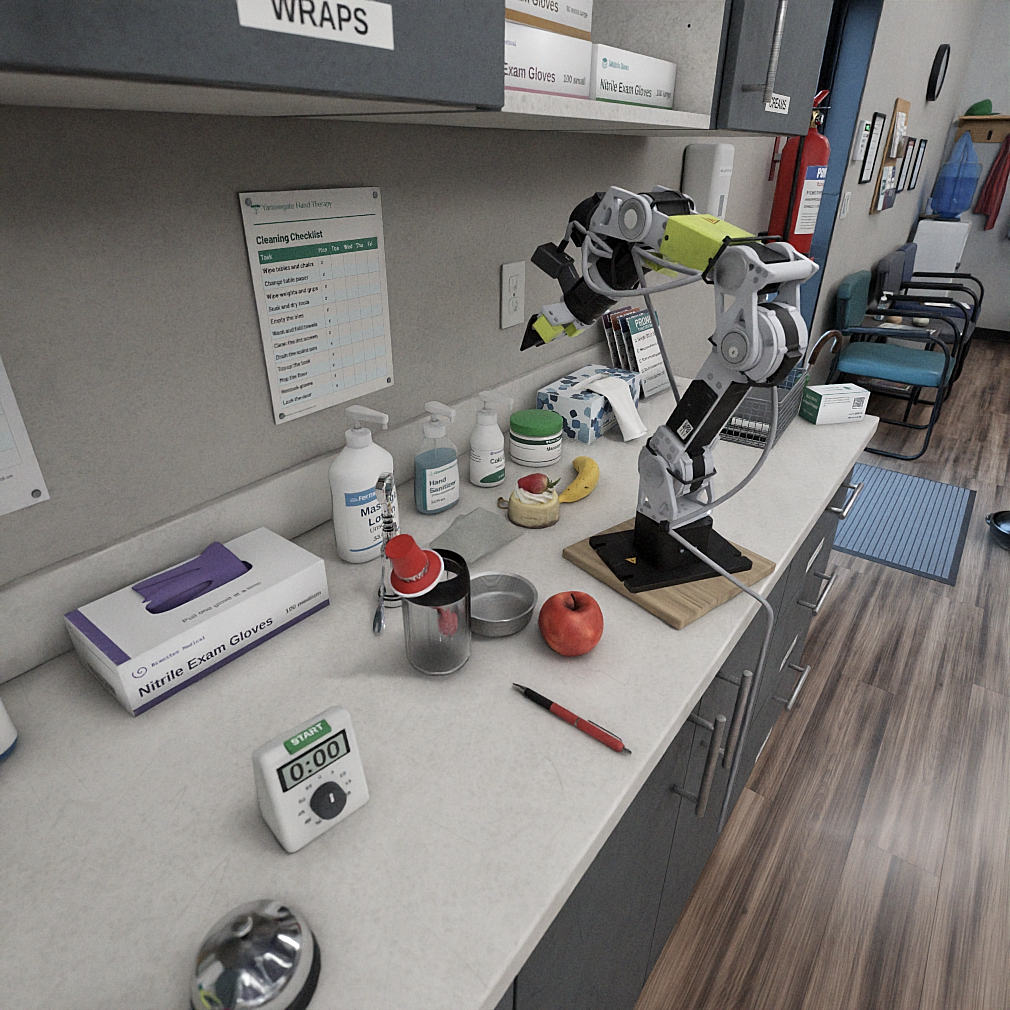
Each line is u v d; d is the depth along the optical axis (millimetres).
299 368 892
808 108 1258
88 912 484
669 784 828
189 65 370
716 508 1048
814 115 2053
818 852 1506
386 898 496
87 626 671
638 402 1486
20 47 309
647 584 821
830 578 1412
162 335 738
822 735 1811
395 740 630
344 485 840
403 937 472
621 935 860
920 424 3916
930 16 3516
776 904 1400
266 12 395
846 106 2862
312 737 512
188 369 774
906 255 4563
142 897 494
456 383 1181
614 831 672
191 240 734
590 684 699
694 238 690
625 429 1261
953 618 2275
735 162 1922
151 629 668
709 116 966
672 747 780
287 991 415
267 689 687
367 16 450
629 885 809
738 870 1466
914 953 1315
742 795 1639
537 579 869
